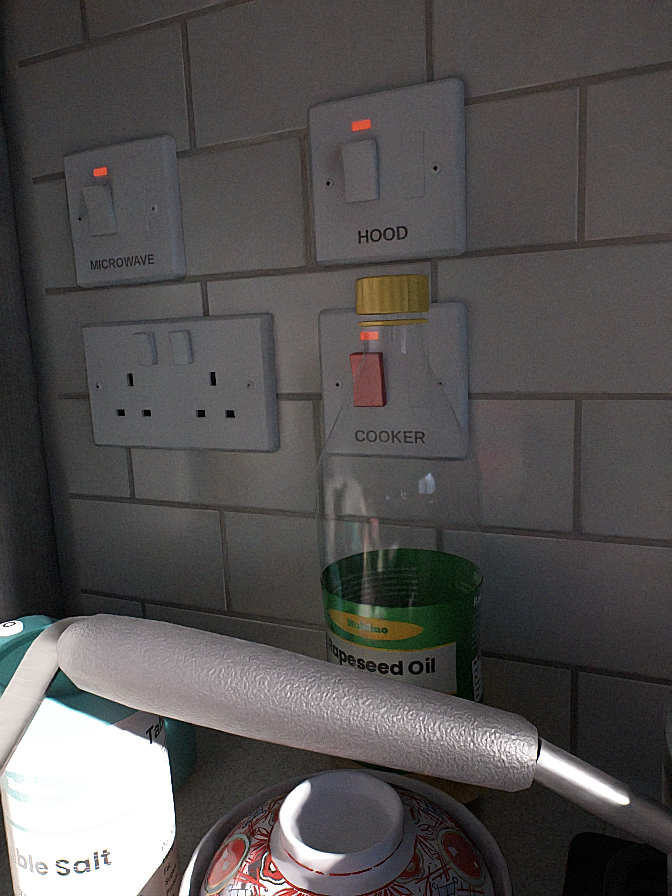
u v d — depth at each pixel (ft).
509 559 1.232
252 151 1.298
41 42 1.454
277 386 1.366
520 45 1.076
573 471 1.158
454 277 1.183
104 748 0.758
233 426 1.390
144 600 1.619
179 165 1.369
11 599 1.562
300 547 1.412
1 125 1.501
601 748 1.224
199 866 0.810
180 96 1.340
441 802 0.895
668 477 1.099
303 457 1.371
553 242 1.107
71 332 1.564
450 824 0.814
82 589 1.699
